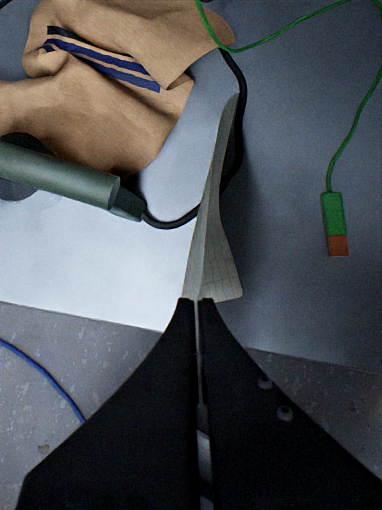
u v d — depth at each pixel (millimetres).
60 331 1501
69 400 1440
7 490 1432
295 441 121
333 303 566
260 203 608
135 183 647
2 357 1521
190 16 654
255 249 597
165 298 606
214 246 600
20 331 1528
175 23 643
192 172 634
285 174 609
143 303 611
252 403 133
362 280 565
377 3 627
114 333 1466
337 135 606
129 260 626
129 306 614
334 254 564
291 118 622
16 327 1533
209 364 149
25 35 733
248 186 615
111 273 627
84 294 629
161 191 637
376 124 599
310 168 604
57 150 642
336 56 628
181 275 608
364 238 574
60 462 121
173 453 121
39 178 541
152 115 634
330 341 558
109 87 632
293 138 616
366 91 610
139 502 110
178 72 609
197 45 615
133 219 608
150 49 626
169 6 667
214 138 638
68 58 641
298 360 1346
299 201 598
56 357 1487
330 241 568
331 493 108
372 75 613
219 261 598
